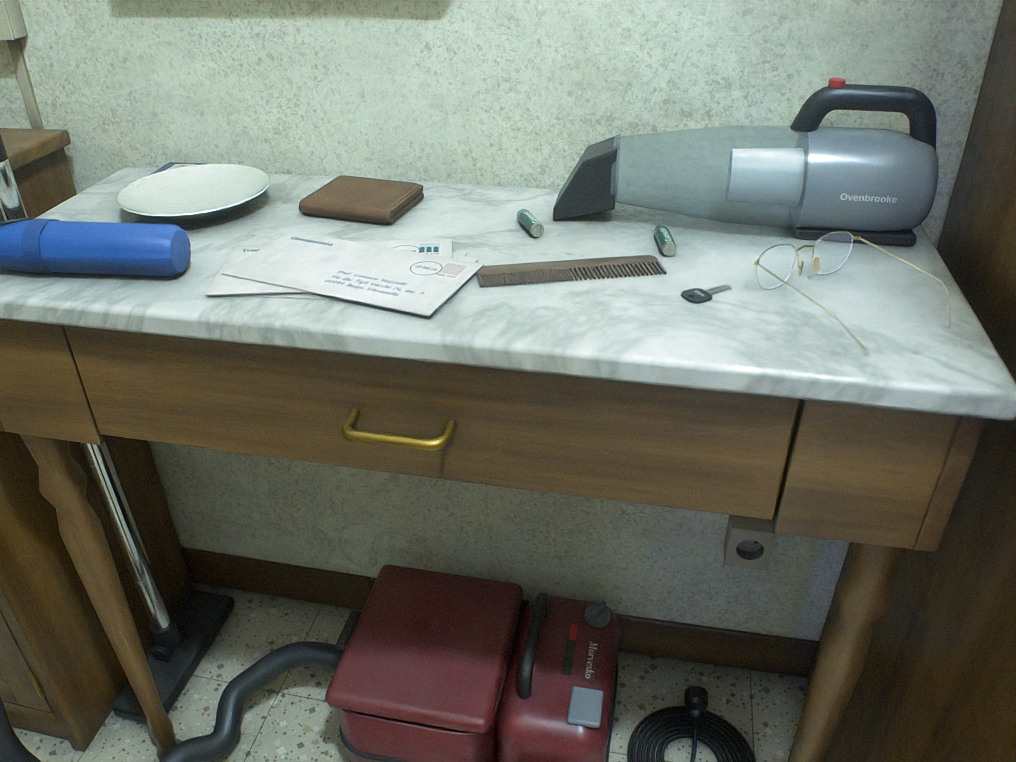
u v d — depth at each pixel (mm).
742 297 723
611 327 679
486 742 1091
